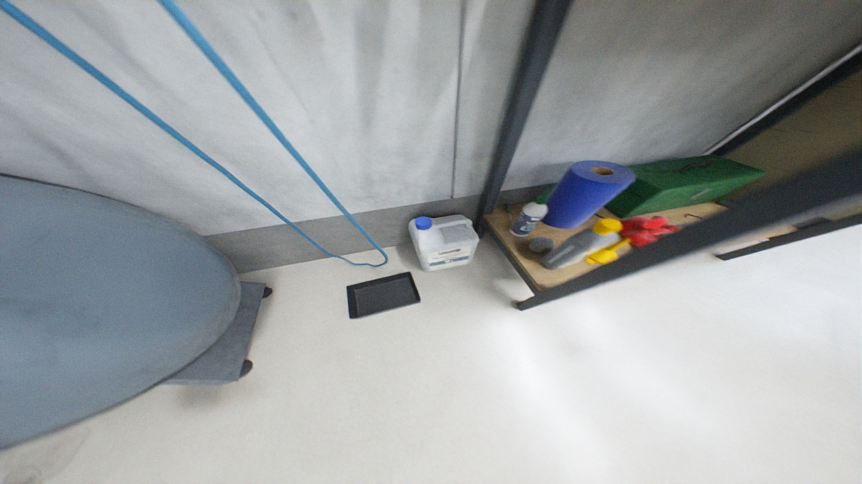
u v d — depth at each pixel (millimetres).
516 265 612
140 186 411
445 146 490
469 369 572
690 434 474
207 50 177
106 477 444
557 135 538
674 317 662
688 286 739
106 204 309
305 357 601
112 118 309
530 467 443
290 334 647
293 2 250
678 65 438
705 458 447
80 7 221
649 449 458
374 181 539
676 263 810
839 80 519
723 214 180
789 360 573
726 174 614
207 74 289
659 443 464
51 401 218
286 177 468
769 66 493
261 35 268
